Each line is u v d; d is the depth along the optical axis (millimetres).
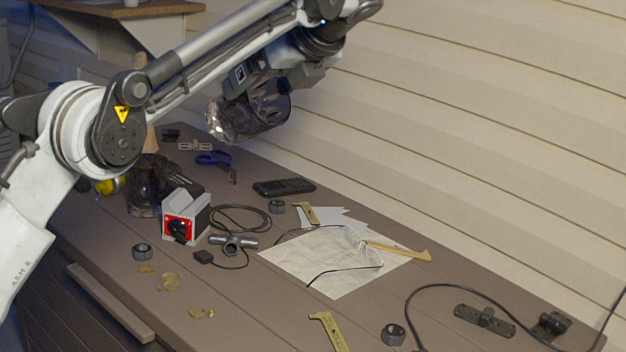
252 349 754
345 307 839
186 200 968
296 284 885
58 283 1132
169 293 848
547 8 783
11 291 422
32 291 1294
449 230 1109
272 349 756
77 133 394
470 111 961
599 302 895
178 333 776
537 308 863
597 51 742
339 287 879
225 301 838
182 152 1307
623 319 879
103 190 1082
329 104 1213
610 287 870
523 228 967
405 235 1031
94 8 1294
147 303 826
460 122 994
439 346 775
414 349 768
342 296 861
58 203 456
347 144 1222
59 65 2130
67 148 403
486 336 798
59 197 454
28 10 2185
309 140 1301
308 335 783
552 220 925
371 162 1187
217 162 1246
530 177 919
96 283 916
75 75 2057
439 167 1072
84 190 1112
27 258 418
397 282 901
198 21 1432
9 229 404
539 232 946
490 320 813
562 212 895
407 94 1063
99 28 1816
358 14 551
